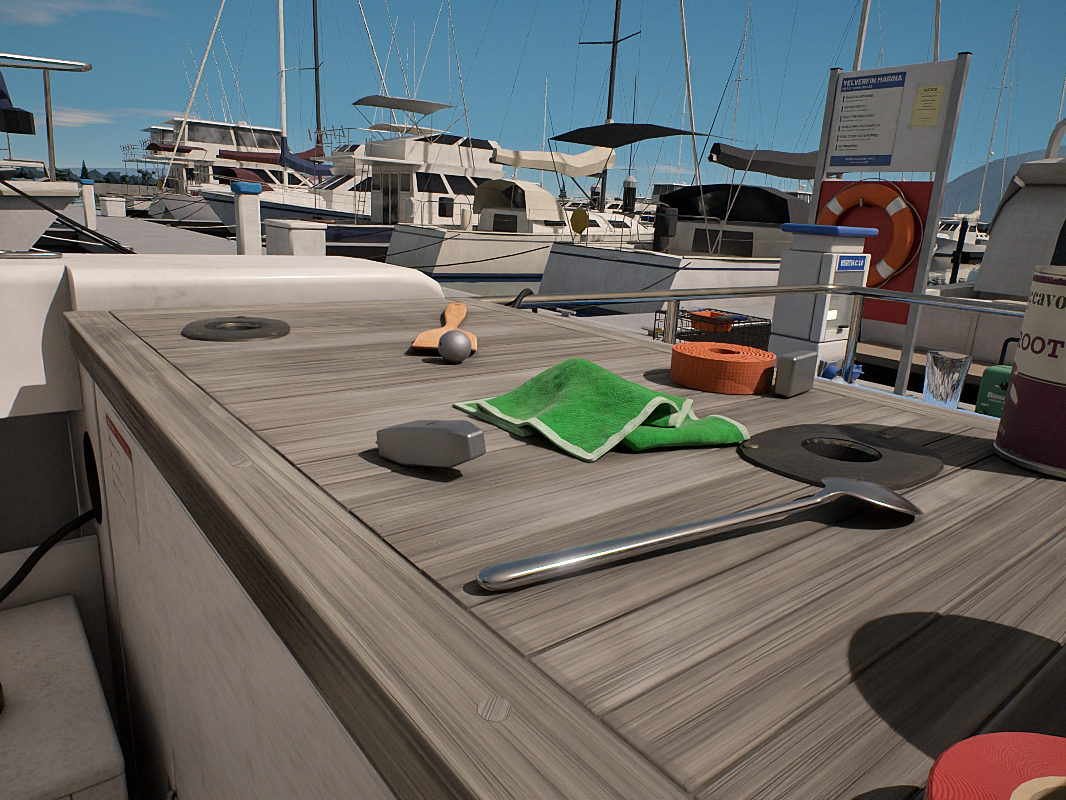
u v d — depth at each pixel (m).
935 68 3.835
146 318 0.707
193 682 0.478
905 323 4.116
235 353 0.578
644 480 0.351
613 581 0.252
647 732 0.179
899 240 3.996
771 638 0.223
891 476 0.364
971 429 0.475
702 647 0.217
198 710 0.476
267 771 0.353
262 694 0.343
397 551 0.266
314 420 0.414
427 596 0.235
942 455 0.416
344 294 0.915
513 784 0.160
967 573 0.273
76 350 0.637
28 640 0.745
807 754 0.175
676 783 0.165
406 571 0.250
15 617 0.783
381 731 0.194
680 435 0.392
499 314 0.868
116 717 0.907
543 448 0.390
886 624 0.234
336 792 0.275
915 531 0.309
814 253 2.409
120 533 0.679
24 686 0.677
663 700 0.191
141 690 0.695
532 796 0.157
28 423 0.937
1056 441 0.384
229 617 0.377
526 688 0.193
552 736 0.176
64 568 0.830
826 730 0.184
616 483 0.345
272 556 0.256
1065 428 0.381
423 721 0.178
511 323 0.804
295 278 0.872
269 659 0.326
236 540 0.289
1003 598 0.256
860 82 4.151
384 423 0.417
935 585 0.262
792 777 0.167
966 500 0.349
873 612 0.241
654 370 0.602
